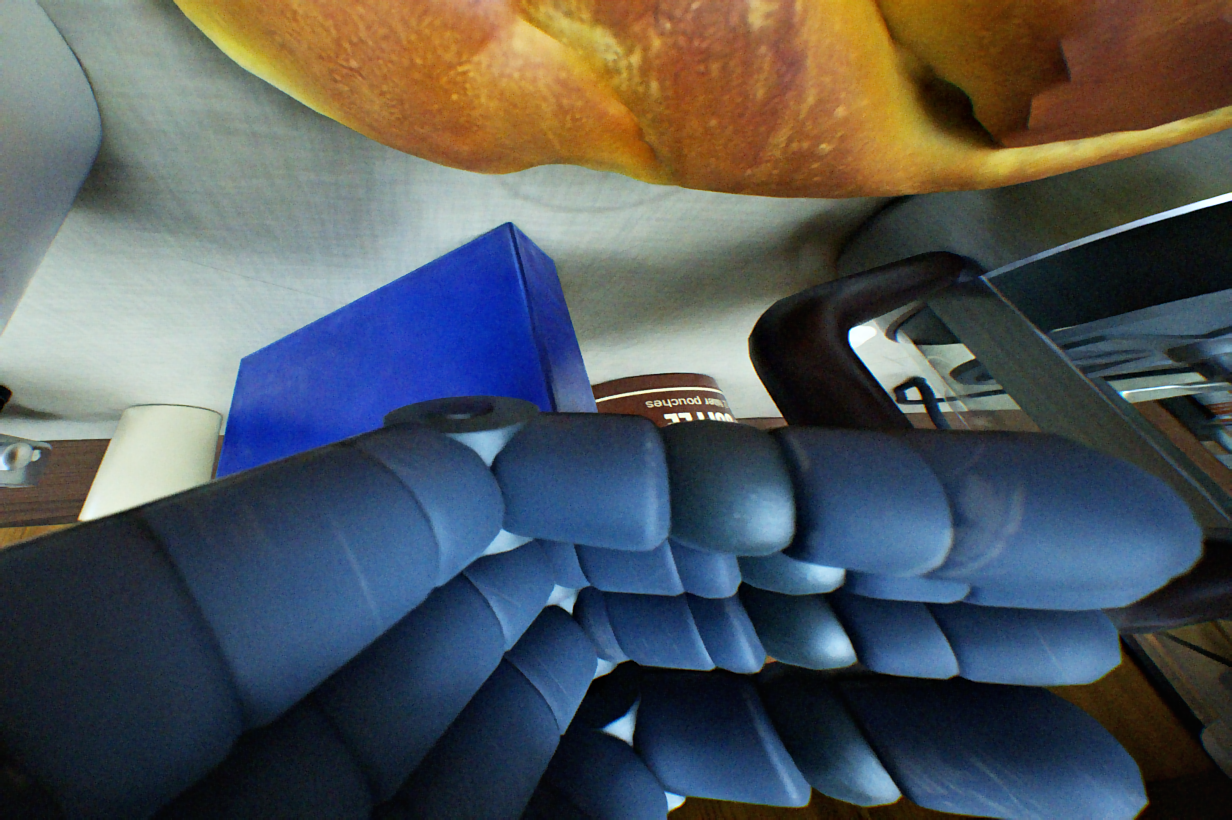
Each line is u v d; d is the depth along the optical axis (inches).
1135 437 2.78
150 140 3.18
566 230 4.52
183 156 3.34
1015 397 3.36
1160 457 2.69
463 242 4.62
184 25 2.47
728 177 2.19
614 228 4.54
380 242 4.53
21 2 2.12
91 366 7.43
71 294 5.16
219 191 3.71
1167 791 11.54
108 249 4.38
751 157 1.99
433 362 4.20
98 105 2.90
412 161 3.52
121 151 3.26
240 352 7.22
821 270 5.67
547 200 4.06
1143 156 2.92
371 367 4.83
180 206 3.85
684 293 6.08
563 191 3.96
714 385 10.08
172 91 2.84
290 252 4.61
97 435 12.73
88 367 7.47
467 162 2.22
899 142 2.06
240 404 6.71
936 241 3.80
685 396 9.45
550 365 3.45
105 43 2.53
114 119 3.00
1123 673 13.57
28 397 8.88
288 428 5.48
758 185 2.35
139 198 3.73
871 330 7.41
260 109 3.00
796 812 10.82
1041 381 3.20
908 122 1.98
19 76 2.08
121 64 2.65
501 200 4.02
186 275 4.92
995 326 3.44
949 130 2.07
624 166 2.22
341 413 4.86
